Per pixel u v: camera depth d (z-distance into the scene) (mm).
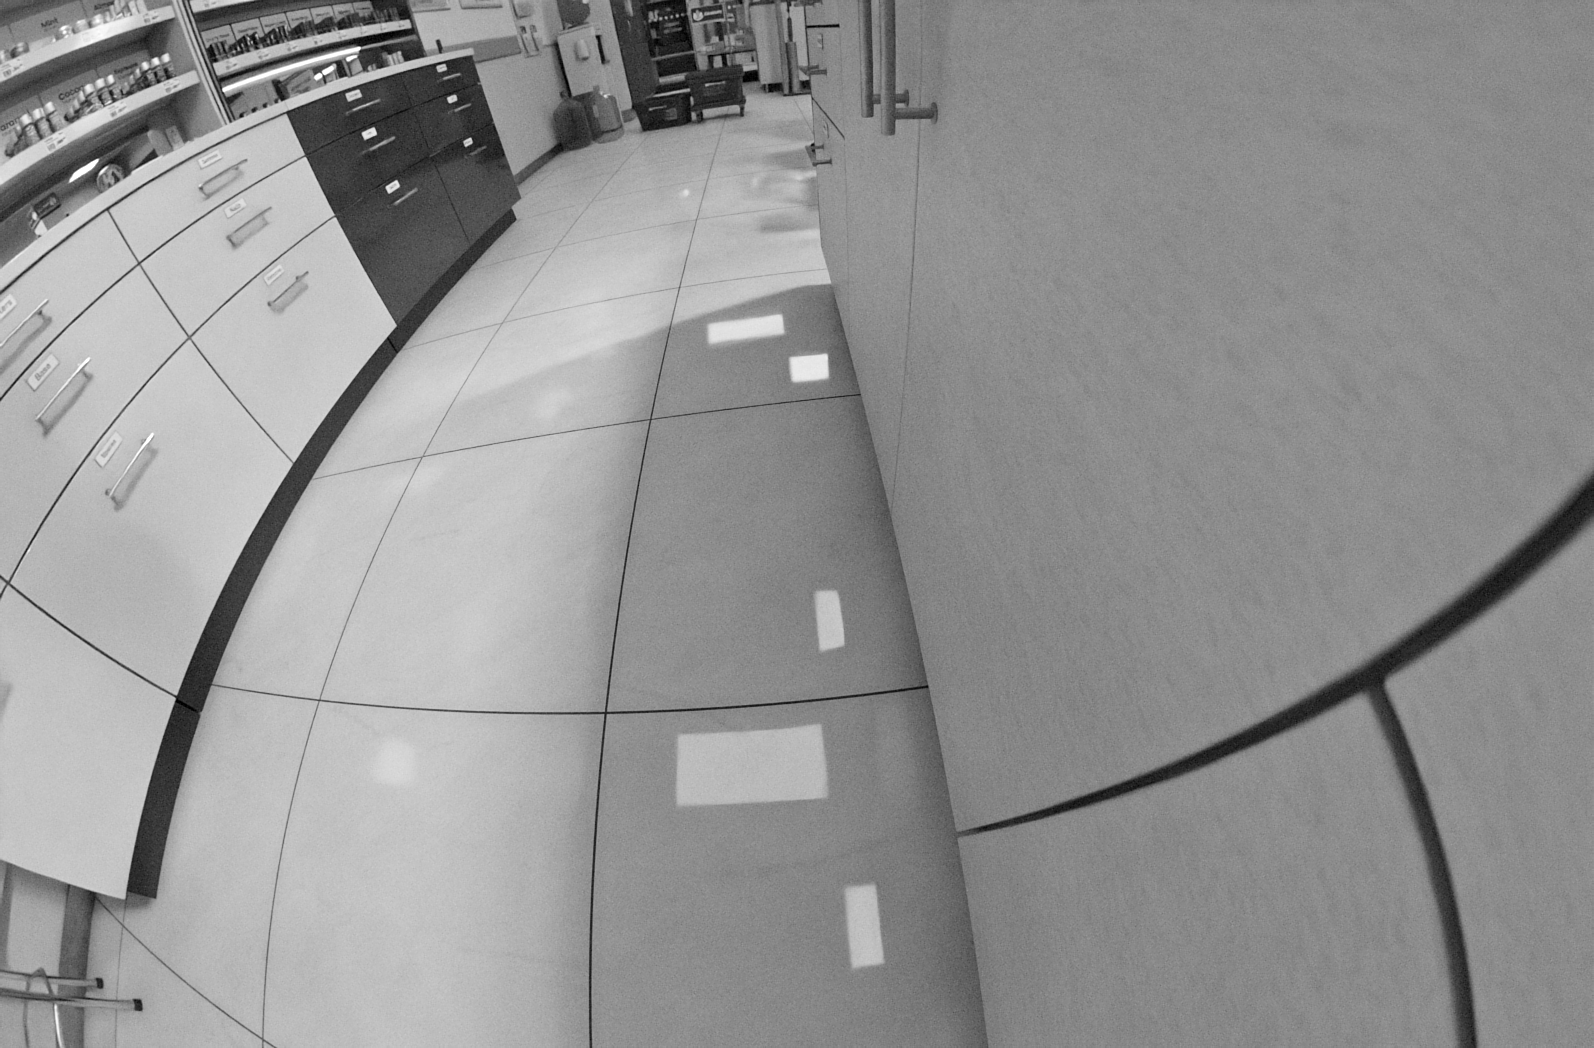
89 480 393
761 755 587
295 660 695
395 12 1225
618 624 719
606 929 457
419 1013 361
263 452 831
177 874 393
